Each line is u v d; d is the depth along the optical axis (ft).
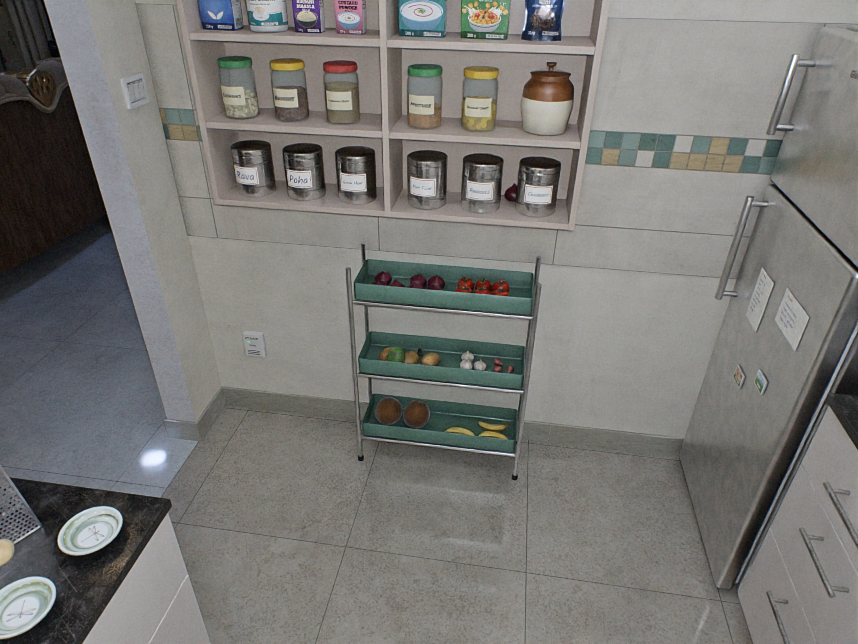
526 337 7.226
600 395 7.512
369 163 5.826
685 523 6.911
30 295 11.106
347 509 7.019
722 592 6.182
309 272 7.211
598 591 6.172
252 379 8.278
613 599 6.099
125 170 6.021
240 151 5.870
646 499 7.201
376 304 6.409
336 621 5.866
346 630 5.791
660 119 5.673
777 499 5.384
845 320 4.331
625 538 6.725
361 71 5.829
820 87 4.882
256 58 5.917
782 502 5.095
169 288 6.906
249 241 7.110
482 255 6.709
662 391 7.337
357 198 5.948
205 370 7.937
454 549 6.575
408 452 7.812
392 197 5.882
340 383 8.070
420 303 6.336
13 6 18.407
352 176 5.826
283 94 5.540
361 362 6.882
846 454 4.250
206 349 7.911
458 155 6.118
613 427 7.750
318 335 7.696
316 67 5.874
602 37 4.770
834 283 4.397
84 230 13.587
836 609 4.203
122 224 6.367
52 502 3.527
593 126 5.799
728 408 6.152
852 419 4.231
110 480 7.357
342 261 7.059
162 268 6.728
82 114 5.773
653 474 7.542
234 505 7.050
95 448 7.810
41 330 10.128
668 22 5.246
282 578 6.253
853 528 3.898
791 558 4.867
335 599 6.061
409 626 5.832
